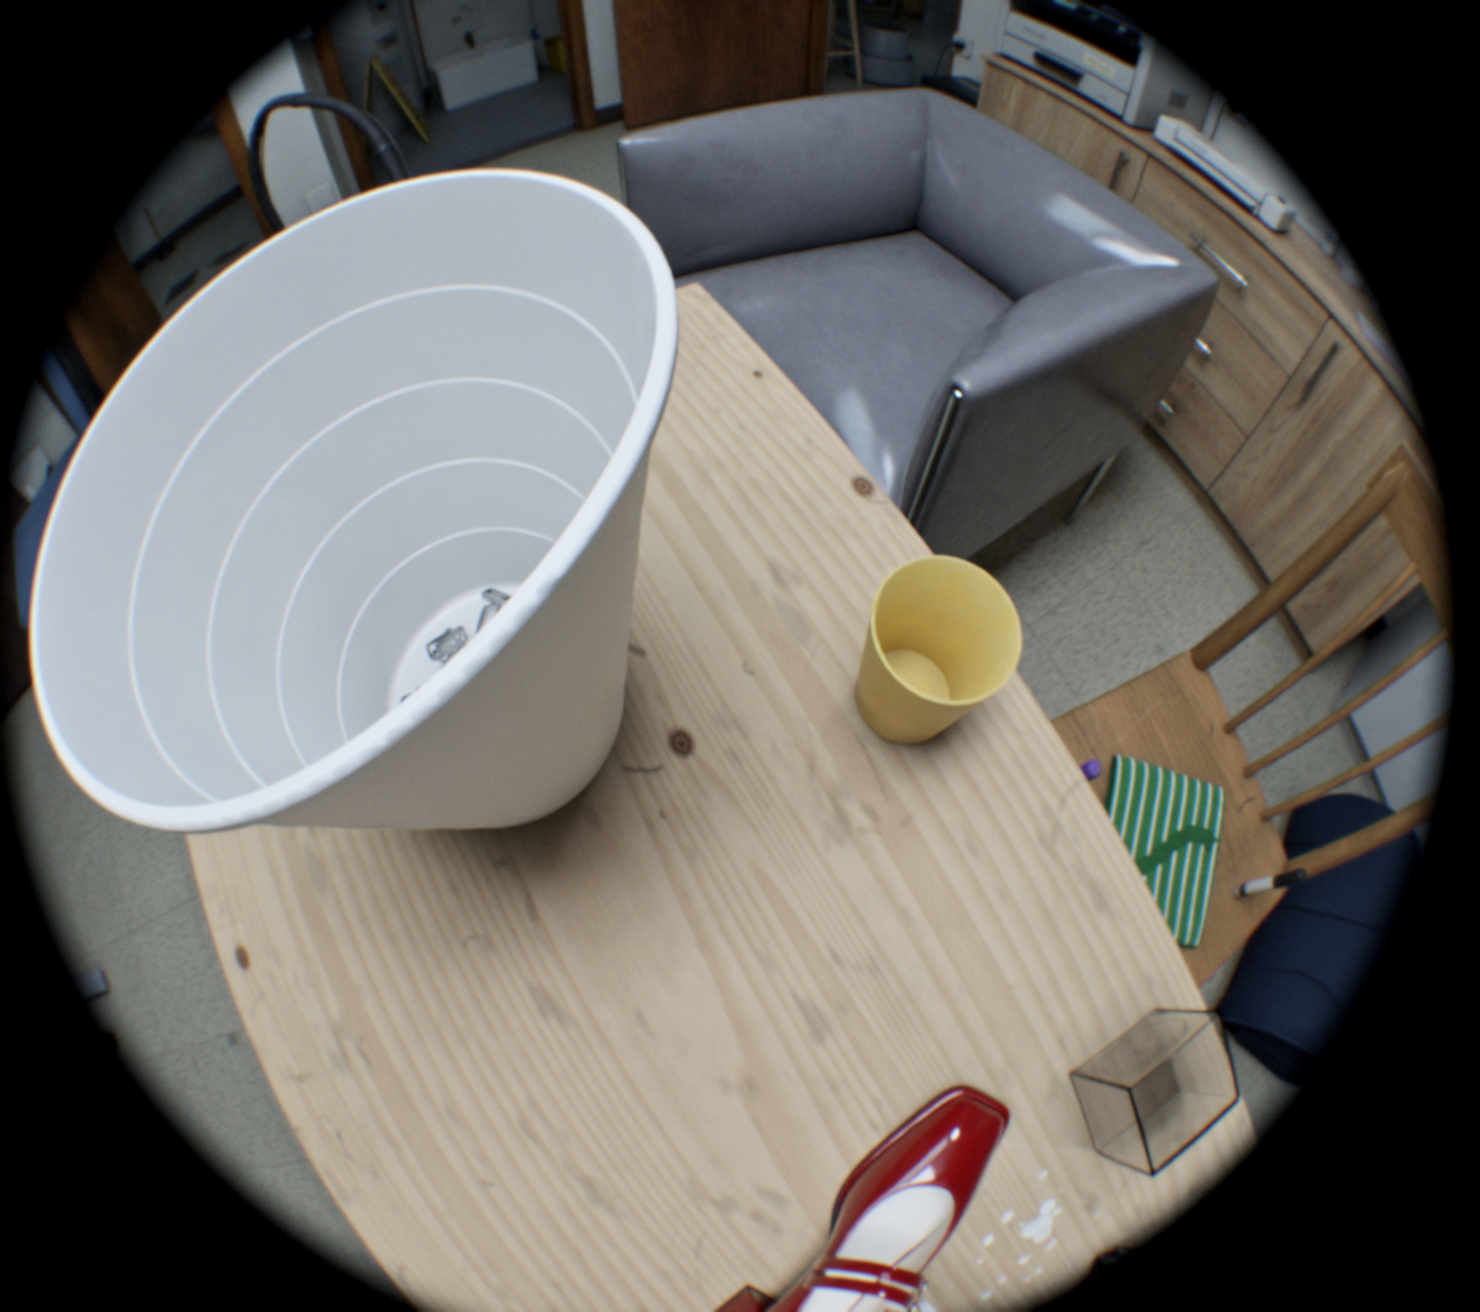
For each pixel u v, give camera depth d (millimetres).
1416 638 863
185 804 141
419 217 231
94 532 178
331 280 244
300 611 330
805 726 410
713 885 371
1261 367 977
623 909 366
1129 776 659
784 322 923
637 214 897
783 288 949
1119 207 759
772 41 1999
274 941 345
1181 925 582
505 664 147
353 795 144
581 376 273
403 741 122
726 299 967
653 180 839
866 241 1040
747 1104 316
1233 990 847
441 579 423
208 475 249
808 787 394
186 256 2217
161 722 188
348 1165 279
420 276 258
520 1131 305
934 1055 324
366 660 391
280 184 1255
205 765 196
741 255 999
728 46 1959
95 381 864
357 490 339
